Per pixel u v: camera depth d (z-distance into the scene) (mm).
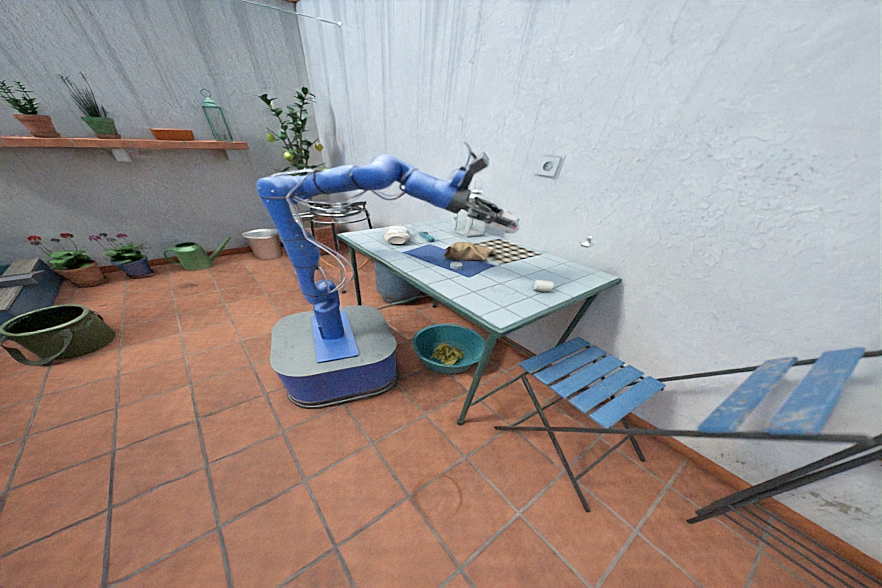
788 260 674
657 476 1011
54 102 1511
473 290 826
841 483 772
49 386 1217
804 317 694
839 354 570
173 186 1989
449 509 893
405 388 1300
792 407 460
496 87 1025
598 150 870
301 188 781
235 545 792
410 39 1218
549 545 826
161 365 1349
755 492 745
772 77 585
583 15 765
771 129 613
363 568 764
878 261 582
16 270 1690
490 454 1052
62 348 1311
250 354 1441
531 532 851
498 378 1380
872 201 559
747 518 769
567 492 952
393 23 1249
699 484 994
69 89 1511
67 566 740
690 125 701
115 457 979
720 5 595
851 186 569
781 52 565
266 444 1044
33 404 1140
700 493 969
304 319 1292
